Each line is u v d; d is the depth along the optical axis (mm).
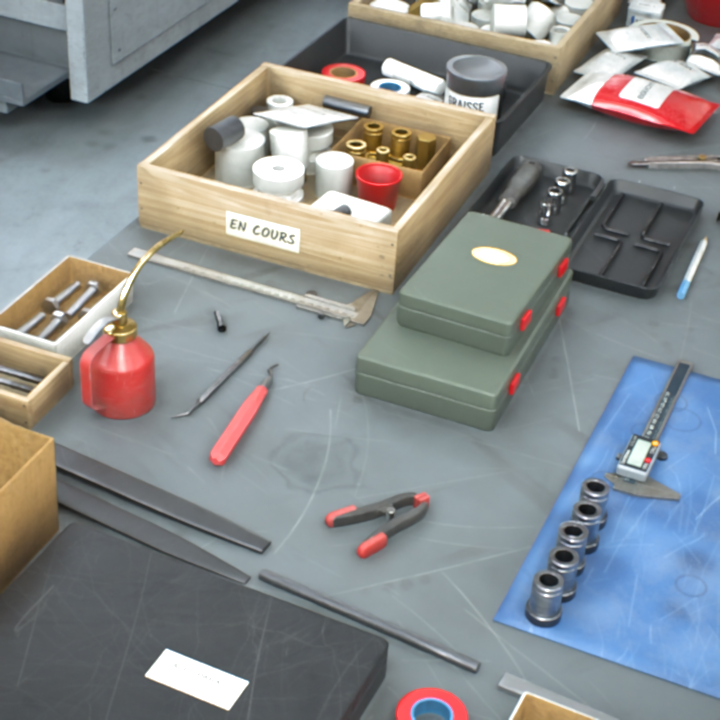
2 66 3773
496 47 2063
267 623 1148
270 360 1507
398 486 1354
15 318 1515
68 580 1175
